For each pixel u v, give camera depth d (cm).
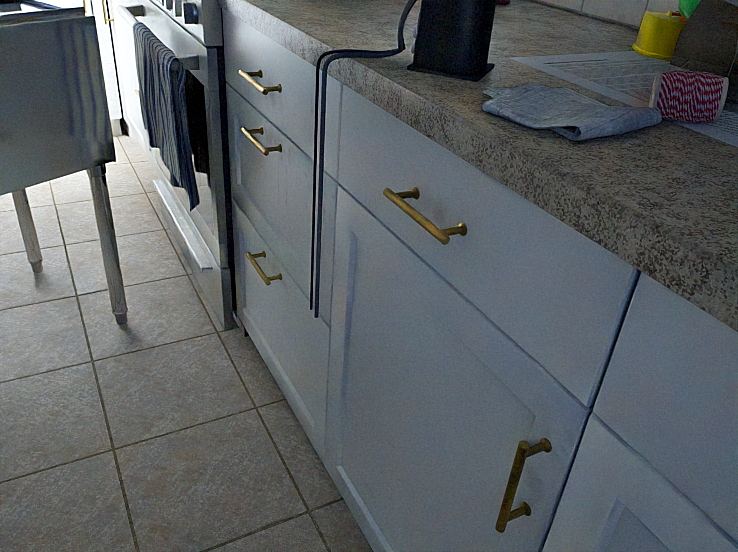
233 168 142.0
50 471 133.8
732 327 40.9
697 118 64.2
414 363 84.5
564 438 59.0
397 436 93.9
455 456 79.6
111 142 150.8
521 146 56.5
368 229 87.2
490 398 70.1
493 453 71.7
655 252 45.0
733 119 68.8
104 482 132.4
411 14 111.0
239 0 113.8
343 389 108.9
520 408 65.5
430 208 72.0
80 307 183.7
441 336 76.9
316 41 88.5
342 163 90.5
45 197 241.0
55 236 216.8
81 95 140.3
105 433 143.7
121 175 263.0
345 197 91.8
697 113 63.6
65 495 129.0
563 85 76.2
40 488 130.0
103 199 156.9
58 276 196.2
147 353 168.3
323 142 87.1
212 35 128.8
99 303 185.8
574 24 114.4
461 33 73.6
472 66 75.7
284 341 135.8
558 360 57.7
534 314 59.4
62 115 138.3
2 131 129.0
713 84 62.5
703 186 51.4
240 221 145.5
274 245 126.3
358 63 79.0
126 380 159.0
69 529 122.5
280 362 141.7
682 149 59.0
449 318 72.9
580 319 54.1
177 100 144.1
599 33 108.4
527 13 121.3
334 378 110.6
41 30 128.1
